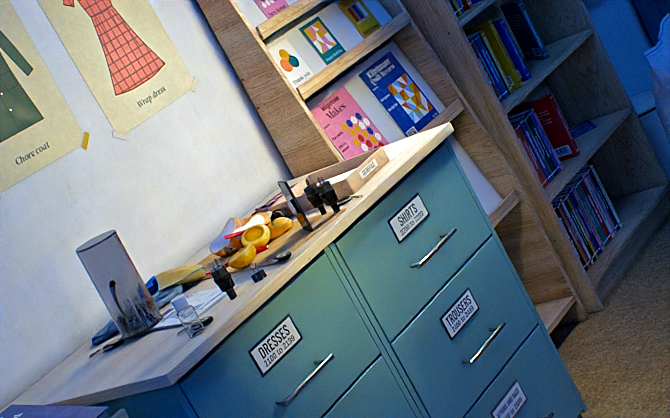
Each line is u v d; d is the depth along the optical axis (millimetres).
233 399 2868
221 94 3974
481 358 3529
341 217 3233
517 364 3638
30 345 3286
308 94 3968
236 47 3970
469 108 4481
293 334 3042
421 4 4442
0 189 3329
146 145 3713
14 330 3263
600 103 5187
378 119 4285
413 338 3348
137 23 3795
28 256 3344
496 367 3567
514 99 4558
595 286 4676
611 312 4576
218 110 3949
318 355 3088
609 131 4970
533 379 3675
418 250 3445
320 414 3047
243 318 2915
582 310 4617
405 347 3317
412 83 4460
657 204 5134
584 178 4893
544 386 3705
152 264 3627
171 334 3009
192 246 3747
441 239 3526
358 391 3156
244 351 2924
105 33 3699
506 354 3613
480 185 4531
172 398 2769
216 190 3866
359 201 3295
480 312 3574
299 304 3082
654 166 5191
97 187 3553
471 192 3677
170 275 3387
